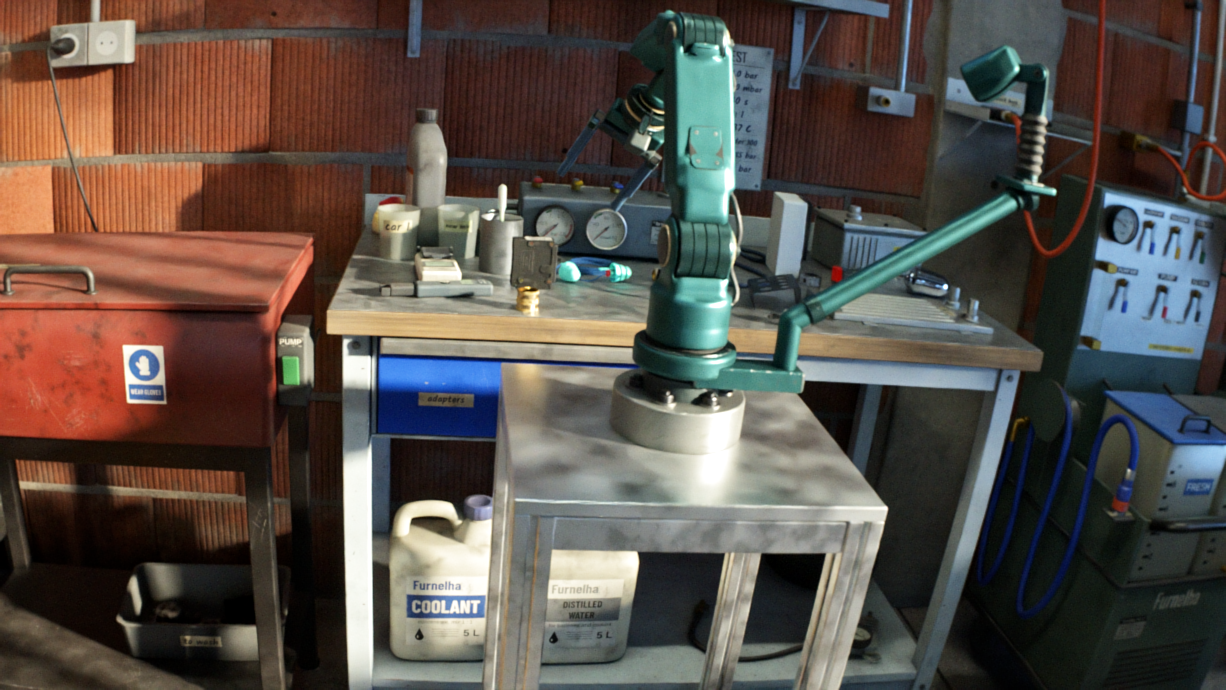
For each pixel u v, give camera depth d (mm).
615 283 1561
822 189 1925
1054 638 1735
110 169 1842
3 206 1853
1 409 1320
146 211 1881
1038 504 1840
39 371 1301
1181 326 1723
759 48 1801
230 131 1829
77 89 1772
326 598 2244
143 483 2110
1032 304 2034
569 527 925
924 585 2285
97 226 1886
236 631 1651
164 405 1330
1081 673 1625
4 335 1277
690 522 928
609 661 1707
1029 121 955
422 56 1793
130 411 1331
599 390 1186
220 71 1782
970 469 1547
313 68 1791
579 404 1140
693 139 974
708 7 1773
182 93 1793
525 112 1845
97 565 2188
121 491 2117
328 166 1868
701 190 977
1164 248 1652
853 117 1862
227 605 1788
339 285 1461
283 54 1777
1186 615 1584
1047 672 1745
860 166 1903
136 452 1379
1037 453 1853
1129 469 1480
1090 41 1794
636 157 1885
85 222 1881
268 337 1308
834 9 1608
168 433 1346
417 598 1620
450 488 2146
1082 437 1807
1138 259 1658
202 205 1887
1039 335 1851
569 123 1856
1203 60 1801
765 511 925
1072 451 1719
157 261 1474
